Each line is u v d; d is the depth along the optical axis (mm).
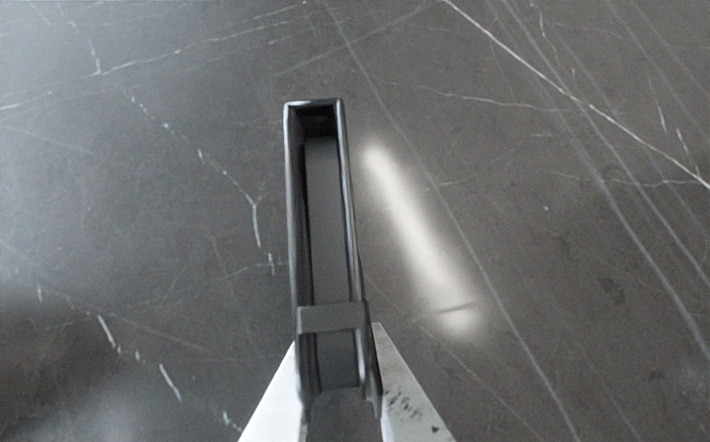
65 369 220
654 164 251
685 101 263
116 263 236
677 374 218
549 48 275
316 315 78
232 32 279
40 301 230
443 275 233
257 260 236
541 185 248
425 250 237
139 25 281
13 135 258
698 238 239
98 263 236
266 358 221
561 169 251
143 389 217
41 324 227
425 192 247
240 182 249
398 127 259
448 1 286
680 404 214
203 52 275
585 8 284
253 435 81
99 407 215
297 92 266
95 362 221
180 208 245
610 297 229
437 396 216
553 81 268
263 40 277
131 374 219
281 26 280
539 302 229
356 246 82
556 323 226
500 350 222
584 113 261
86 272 234
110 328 226
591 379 218
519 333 224
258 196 247
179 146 256
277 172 251
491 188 248
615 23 280
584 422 212
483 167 251
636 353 221
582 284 232
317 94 266
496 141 256
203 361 221
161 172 251
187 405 215
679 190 247
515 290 231
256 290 231
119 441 210
